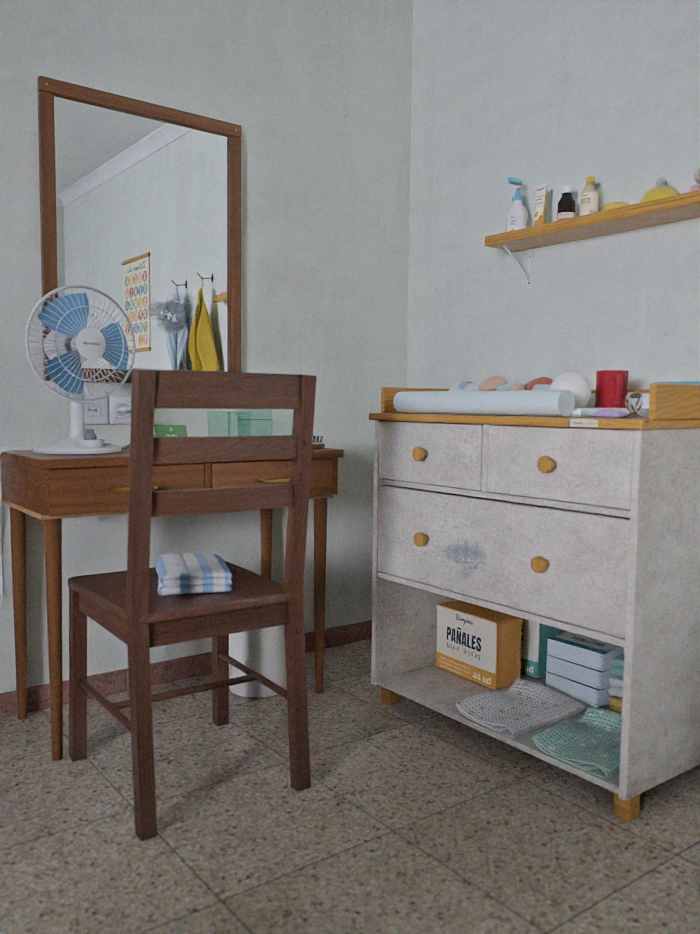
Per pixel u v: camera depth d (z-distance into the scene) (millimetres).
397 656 2388
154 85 2362
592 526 1712
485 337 2706
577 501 1741
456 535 2045
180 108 2416
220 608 1710
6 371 2171
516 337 2598
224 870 1510
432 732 2158
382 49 2857
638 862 1552
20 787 1825
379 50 2849
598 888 1467
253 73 2555
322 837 1629
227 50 2495
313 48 2683
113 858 1546
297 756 1817
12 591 2223
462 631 2338
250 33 2538
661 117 2161
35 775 1885
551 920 1374
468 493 2030
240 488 1689
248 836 1630
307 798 1789
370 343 2920
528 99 2519
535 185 2511
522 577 1875
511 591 1904
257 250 2610
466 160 2743
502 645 2249
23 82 2144
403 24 2905
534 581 1846
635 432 1618
